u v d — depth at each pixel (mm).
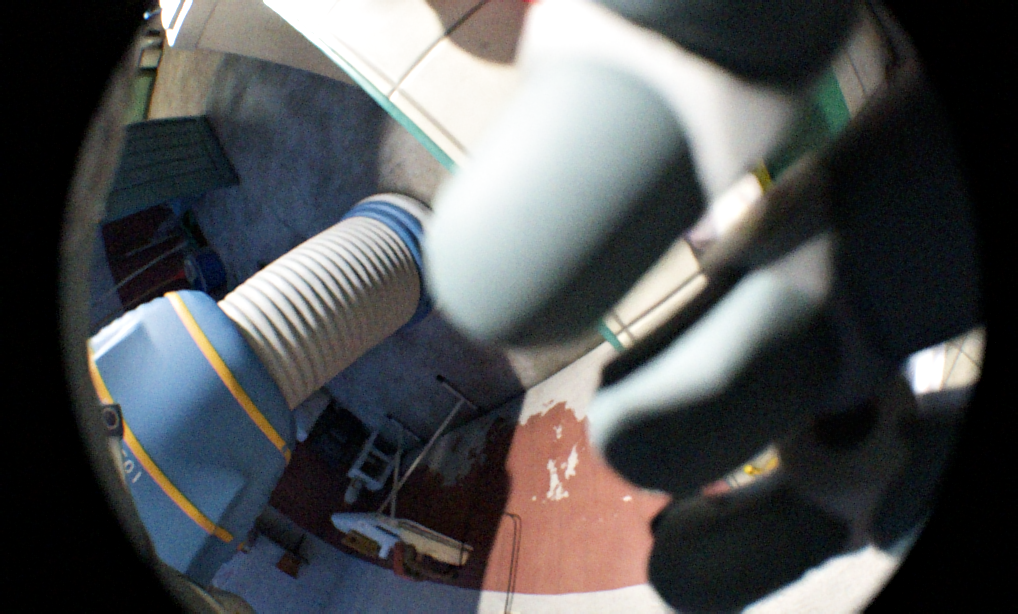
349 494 1301
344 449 1482
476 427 1442
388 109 129
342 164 971
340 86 813
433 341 1305
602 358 1123
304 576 716
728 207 87
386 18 101
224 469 196
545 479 801
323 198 1046
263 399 312
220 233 1210
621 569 383
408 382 1462
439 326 1261
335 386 1618
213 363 243
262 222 1133
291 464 1240
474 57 114
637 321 171
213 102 771
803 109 71
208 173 814
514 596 450
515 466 959
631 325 172
